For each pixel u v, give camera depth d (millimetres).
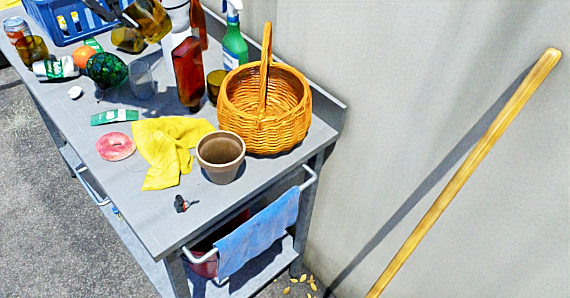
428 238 1067
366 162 1115
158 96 1171
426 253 1103
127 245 1567
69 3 1240
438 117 860
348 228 1351
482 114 778
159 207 914
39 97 1142
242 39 1168
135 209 907
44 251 1768
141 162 1000
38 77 1158
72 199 1957
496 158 800
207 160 963
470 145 832
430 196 989
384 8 834
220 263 929
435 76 818
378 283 928
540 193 764
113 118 1077
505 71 705
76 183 2022
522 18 645
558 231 772
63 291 1653
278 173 1001
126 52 1308
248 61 1285
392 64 887
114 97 1158
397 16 819
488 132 704
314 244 1604
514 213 828
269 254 1571
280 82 1204
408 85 880
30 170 2063
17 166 2076
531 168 754
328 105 1082
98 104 1135
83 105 1129
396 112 944
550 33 625
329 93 1096
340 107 1048
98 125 1079
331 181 1294
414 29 804
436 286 1138
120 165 991
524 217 815
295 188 1018
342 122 1084
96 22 1336
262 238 1007
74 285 1672
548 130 697
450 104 822
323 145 1086
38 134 2234
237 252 955
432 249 1076
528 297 904
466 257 993
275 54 1201
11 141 2189
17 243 1787
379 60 909
